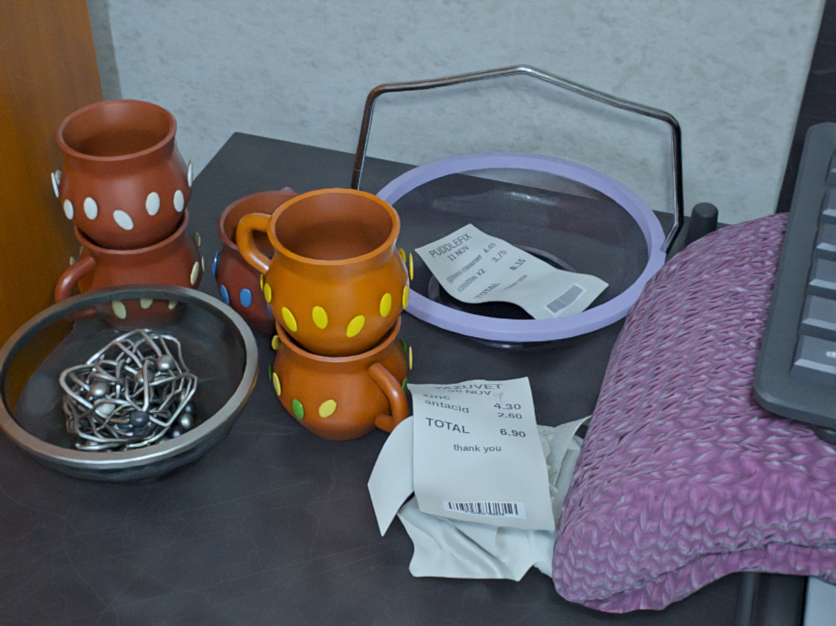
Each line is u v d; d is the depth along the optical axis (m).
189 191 0.640
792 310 0.414
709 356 0.463
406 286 0.565
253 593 0.545
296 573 0.553
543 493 0.519
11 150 0.771
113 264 0.642
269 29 0.824
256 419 0.629
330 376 0.581
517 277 0.703
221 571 0.554
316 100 0.848
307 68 0.834
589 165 0.810
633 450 0.449
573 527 0.452
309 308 0.551
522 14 0.759
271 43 0.831
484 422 0.551
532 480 0.524
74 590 0.545
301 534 0.571
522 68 0.612
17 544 0.564
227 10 0.825
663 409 0.456
